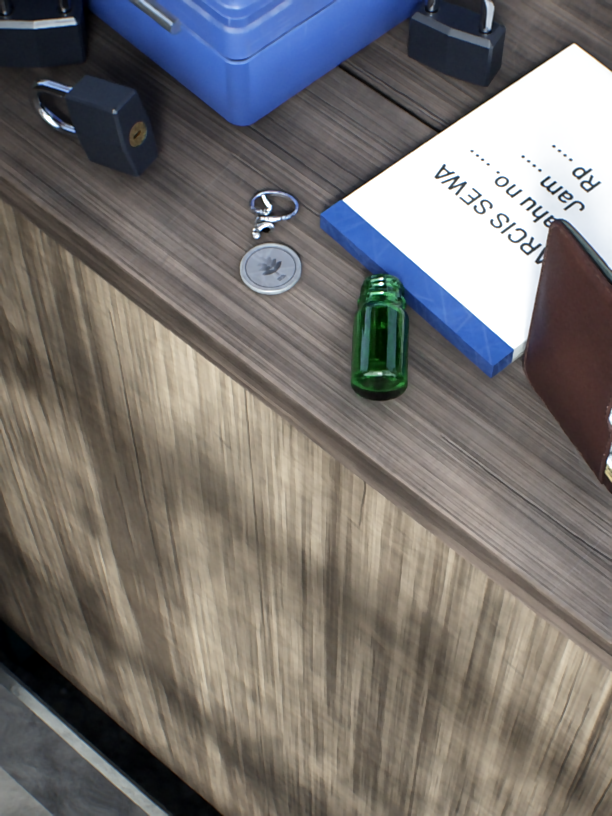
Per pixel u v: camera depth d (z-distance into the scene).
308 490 0.727
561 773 0.757
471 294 0.685
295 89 0.737
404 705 0.840
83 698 1.524
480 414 0.669
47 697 1.523
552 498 0.652
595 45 0.770
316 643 0.867
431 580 0.703
